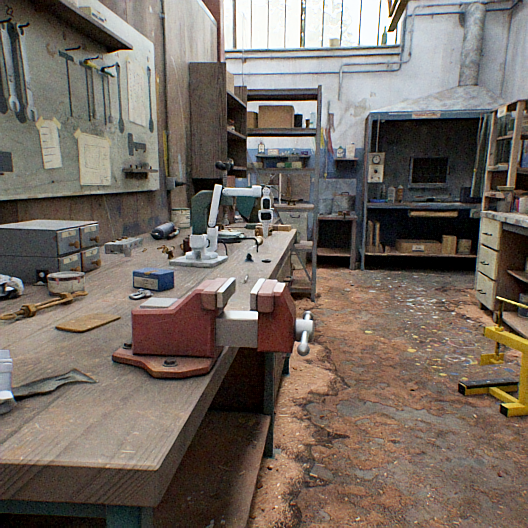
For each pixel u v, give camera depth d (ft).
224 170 7.469
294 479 6.522
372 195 21.846
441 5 20.651
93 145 6.623
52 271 4.490
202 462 5.758
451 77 21.211
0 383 2.126
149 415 2.092
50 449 1.854
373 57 21.423
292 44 22.432
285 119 14.856
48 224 4.831
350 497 6.216
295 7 22.159
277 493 6.224
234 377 6.999
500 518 5.969
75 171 6.196
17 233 4.465
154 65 9.058
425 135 21.176
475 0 20.655
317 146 14.591
